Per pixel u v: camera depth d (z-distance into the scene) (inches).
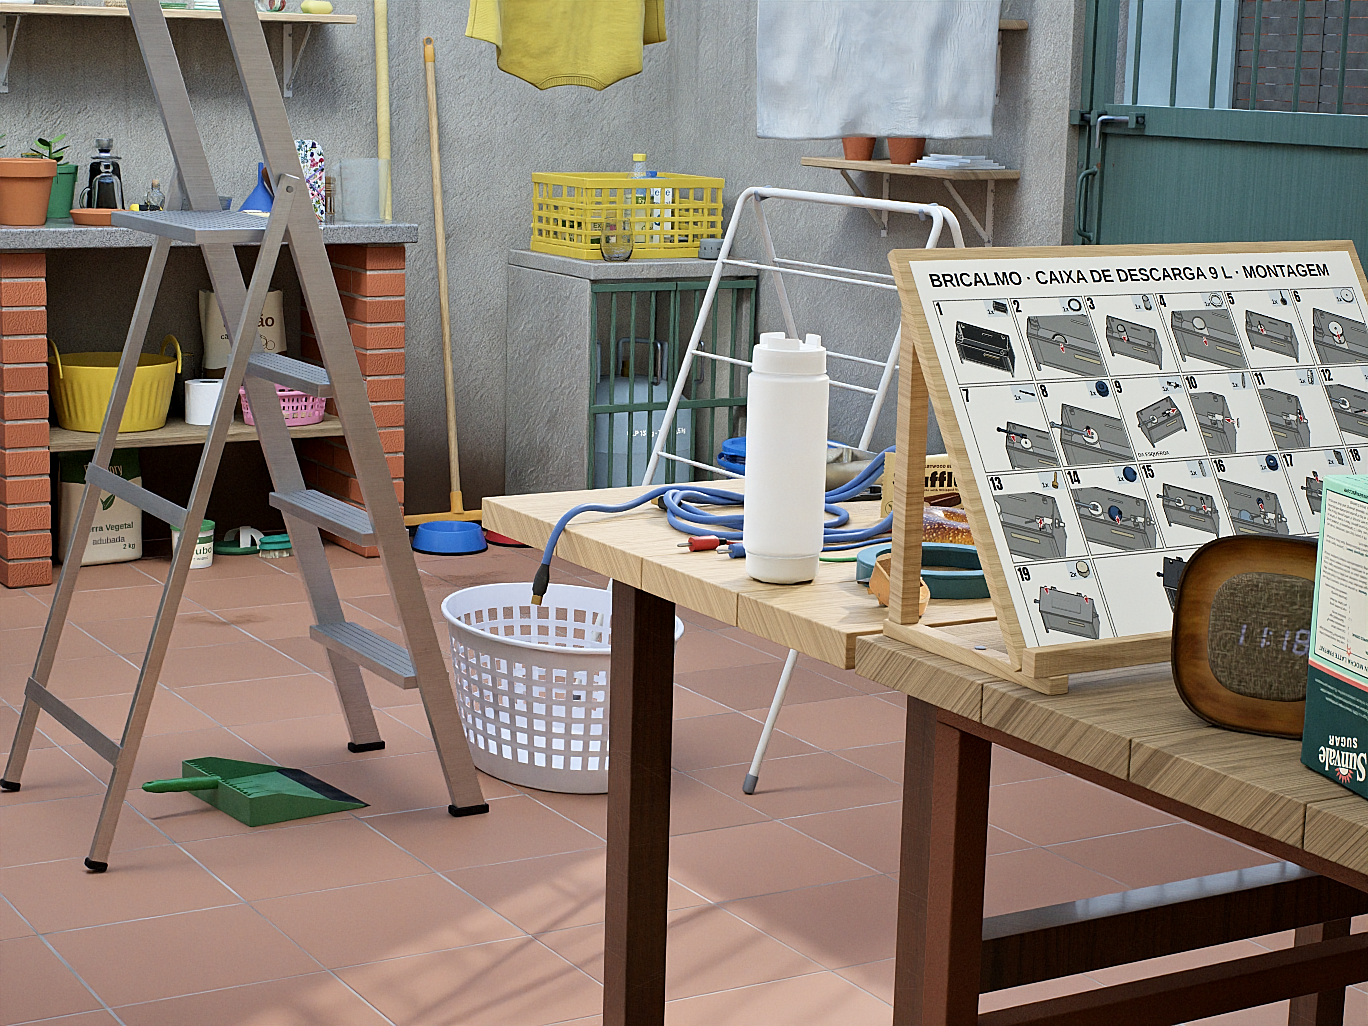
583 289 241.62
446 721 155.67
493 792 162.60
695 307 246.55
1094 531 67.60
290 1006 125.48
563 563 235.84
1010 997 129.25
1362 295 76.14
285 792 160.76
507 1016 124.91
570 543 85.15
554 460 249.42
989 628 72.01
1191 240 198.69
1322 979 78.88
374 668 158.38
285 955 132.48
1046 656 64.33
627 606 91.57
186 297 239.35
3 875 143.92
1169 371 71.19
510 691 162.16
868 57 201.50
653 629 91.69
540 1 185.78
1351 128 182.44
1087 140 207.77
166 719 177.97
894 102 203.52
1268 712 61.59
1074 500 67.70
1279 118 188.65
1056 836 156.42
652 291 243.71
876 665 69.80
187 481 242.61
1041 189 211.47
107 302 235.50
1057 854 152.97
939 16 203.83
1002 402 67.87
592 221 243.94
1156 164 201.59
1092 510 67.85
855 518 88.71
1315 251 75.97
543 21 186.19
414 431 254.06
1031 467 67.45
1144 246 72.70
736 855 151.07
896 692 191.07
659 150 262.91
